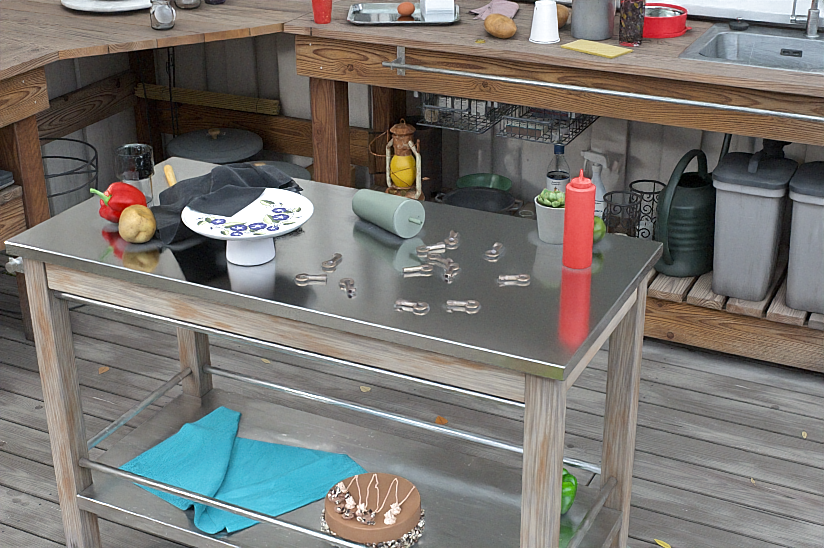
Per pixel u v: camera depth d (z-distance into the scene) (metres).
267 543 2.571
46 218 3.744
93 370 3.709
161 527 2.646
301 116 4.685
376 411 2.895
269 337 2.307
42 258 2.465
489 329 2.131
